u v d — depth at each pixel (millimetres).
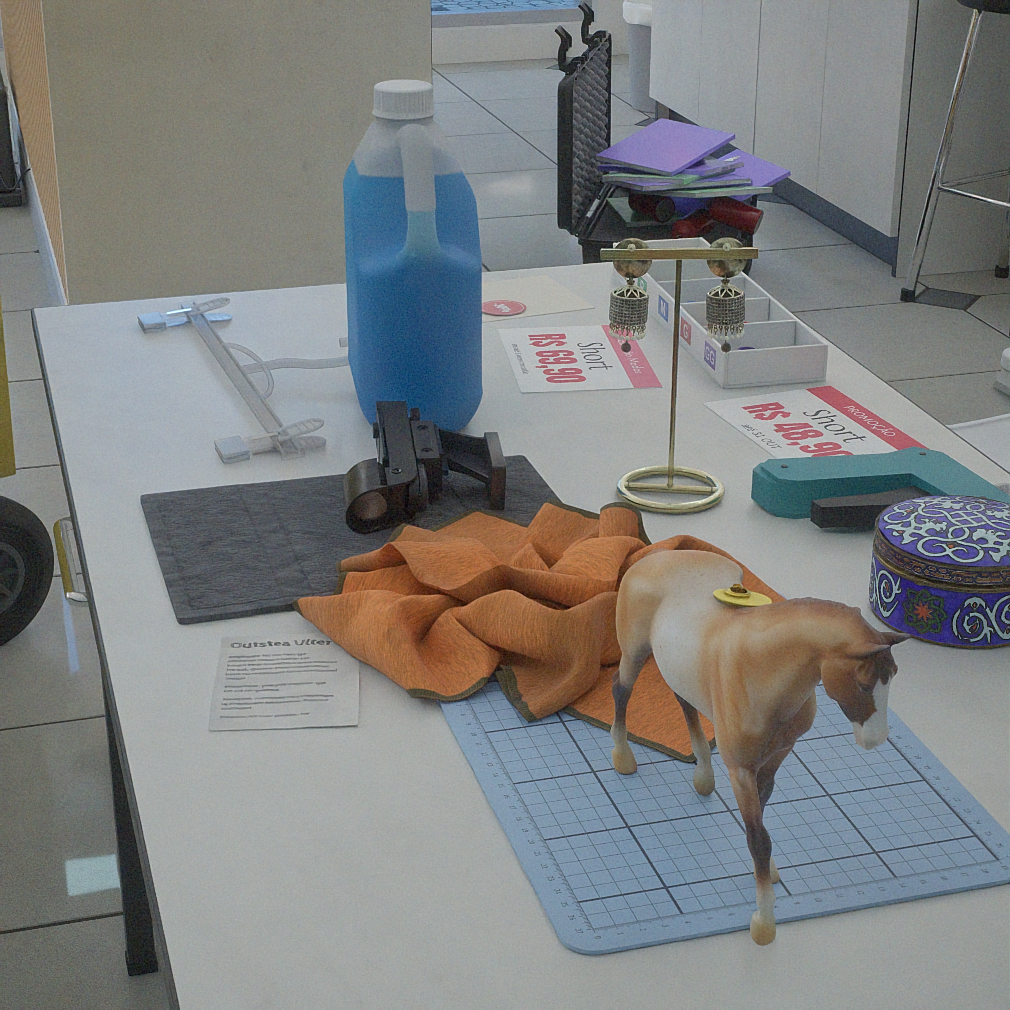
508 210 4361
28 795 2119
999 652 1058
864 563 1161
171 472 1288
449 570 1088
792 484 1212
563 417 1383
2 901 1939
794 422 1373
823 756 952
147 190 3010
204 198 3039
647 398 1419
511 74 5779
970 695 1014
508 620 1018
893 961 807
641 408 1400
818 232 4199
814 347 1440
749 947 815
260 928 827
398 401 1278
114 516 1222
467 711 992
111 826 2063
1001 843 882
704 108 4723
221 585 1122
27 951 1864
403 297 1292
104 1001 1795
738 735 790
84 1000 1796
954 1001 783
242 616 1094
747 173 3840
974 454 1320
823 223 4260
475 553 1105
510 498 1239
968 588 1046
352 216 1315
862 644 745
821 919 834
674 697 1003
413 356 1309
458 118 5227
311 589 1116
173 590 1116
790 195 4413
